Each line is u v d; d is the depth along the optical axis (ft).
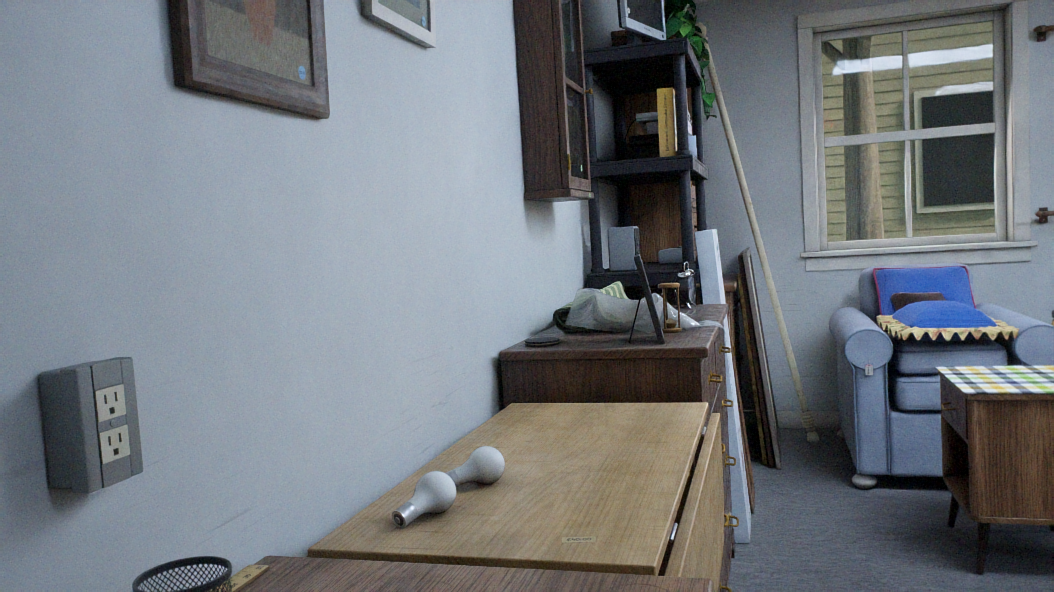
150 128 2.992
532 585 2.994
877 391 11.101
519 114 7.511
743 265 12.421
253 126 3.592
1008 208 13.843
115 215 2.816
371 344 4.567
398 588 3.041
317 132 4.102
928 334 10.938
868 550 9.295
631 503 3.869
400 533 3.661
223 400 3.326
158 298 2.996
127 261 2.860
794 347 14.748
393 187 4.913
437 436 5.409
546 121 7.456
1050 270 13.566
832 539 9.669
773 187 14.600
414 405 5.081
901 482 11.561
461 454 4.937
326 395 4.088
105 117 2.791
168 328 3.040
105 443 2.532
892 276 12.852
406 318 5.017
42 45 2.562
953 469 9.727
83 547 2.638
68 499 2.589
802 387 13.668
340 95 4.340
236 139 3.473
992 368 9.507
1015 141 13.493
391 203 4.878
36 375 2.494
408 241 5.088
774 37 14.376
